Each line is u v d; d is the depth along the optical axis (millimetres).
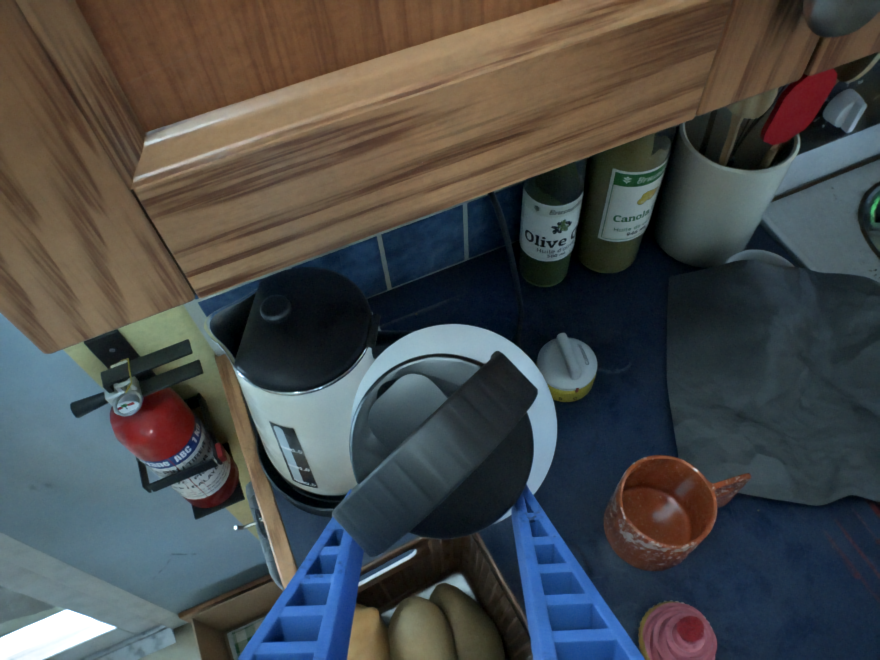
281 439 565
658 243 822
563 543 166
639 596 608
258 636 142
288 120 201
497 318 782
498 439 139
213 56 182
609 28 221
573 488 667
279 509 672
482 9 206
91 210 193
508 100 227
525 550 165
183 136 193
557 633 138
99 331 232
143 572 1176
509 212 789
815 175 854
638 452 683
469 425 138
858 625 582
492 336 227
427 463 134
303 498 658
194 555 1208
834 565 611
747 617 592
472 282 812
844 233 821
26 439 759
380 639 519
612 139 266
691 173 704
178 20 171
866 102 763
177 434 729
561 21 215
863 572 606
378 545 143
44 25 152
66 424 768
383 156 224
